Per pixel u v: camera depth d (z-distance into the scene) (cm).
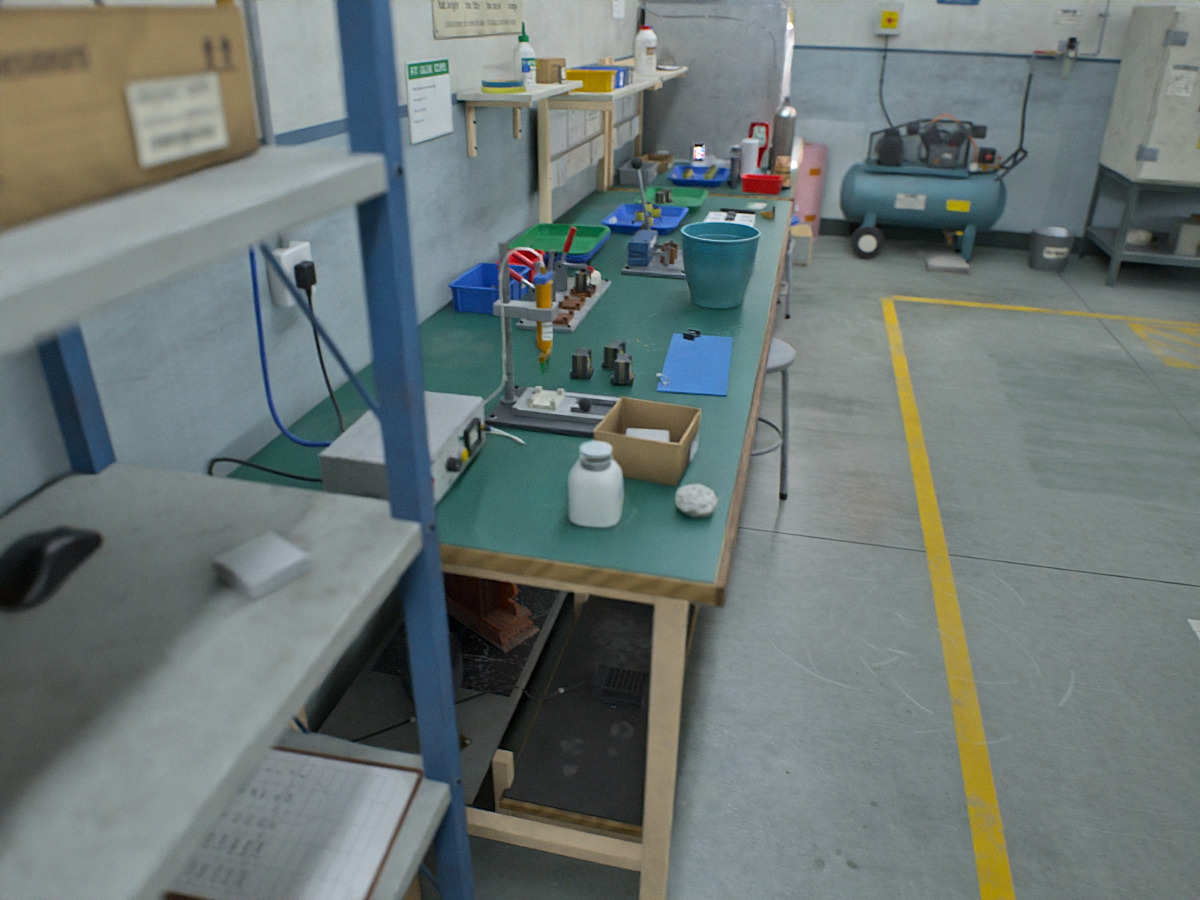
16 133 46.4
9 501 90.2
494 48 212.0
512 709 161.6
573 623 212.9
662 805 126.3
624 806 150.6
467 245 210.7
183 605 74.4
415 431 82.6
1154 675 194.9
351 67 67.6
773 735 179.9
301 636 70.9
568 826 154.9
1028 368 366.8
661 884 134.7
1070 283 485.9
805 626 212.0
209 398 121.8
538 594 192.2
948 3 500.6
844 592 224.5
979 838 156.1
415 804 101.3
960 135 497.3
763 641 207.0
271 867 92.6
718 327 185.1
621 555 108.2
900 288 471.0
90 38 50.7
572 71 239.9
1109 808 161.5
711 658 201.5
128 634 70.7
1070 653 202.3
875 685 193.2
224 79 64.3
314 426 140.7
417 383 81.7
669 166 366.2
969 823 159.2
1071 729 180.3
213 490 92.3
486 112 212.1
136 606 74.1
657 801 126.2
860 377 355.8
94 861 51.3
